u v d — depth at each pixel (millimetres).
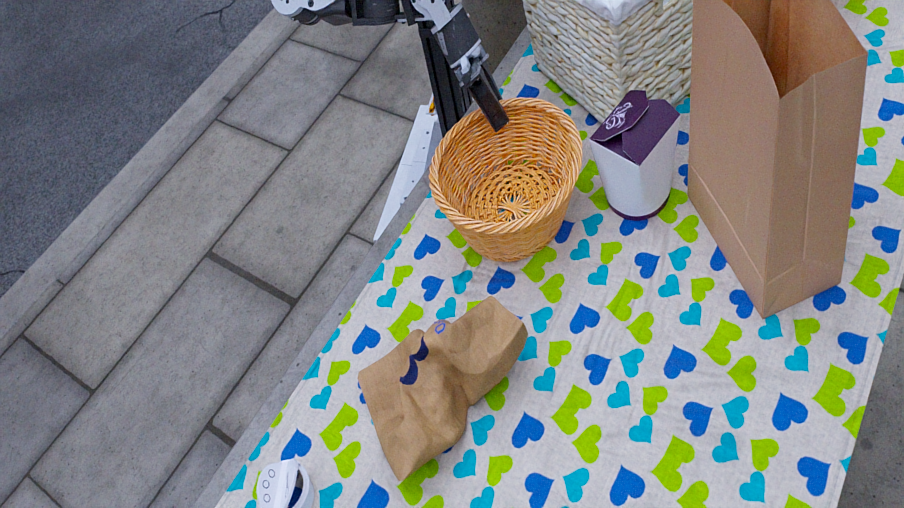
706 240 1083
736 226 1003
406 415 945
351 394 1062
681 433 927
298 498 987
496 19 2011
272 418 1068
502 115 1201
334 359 1102
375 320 1127
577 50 1211
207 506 1010
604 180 1122
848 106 847
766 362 957
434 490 953
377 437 1014
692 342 995
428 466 974
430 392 968
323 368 1097
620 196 1113
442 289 1134
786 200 893
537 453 952
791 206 902
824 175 893
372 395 1034
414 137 1878
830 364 937
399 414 1021
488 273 1132
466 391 981
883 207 1051
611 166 1093
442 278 1146
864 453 1713
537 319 1067
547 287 1095
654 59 1172
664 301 1040
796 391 927
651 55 1161
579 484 918
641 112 1074
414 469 926
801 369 942
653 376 979
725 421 924
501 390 1015
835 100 839
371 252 1208
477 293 1116
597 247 1117
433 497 948
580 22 1173
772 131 848
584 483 917
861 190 1075
